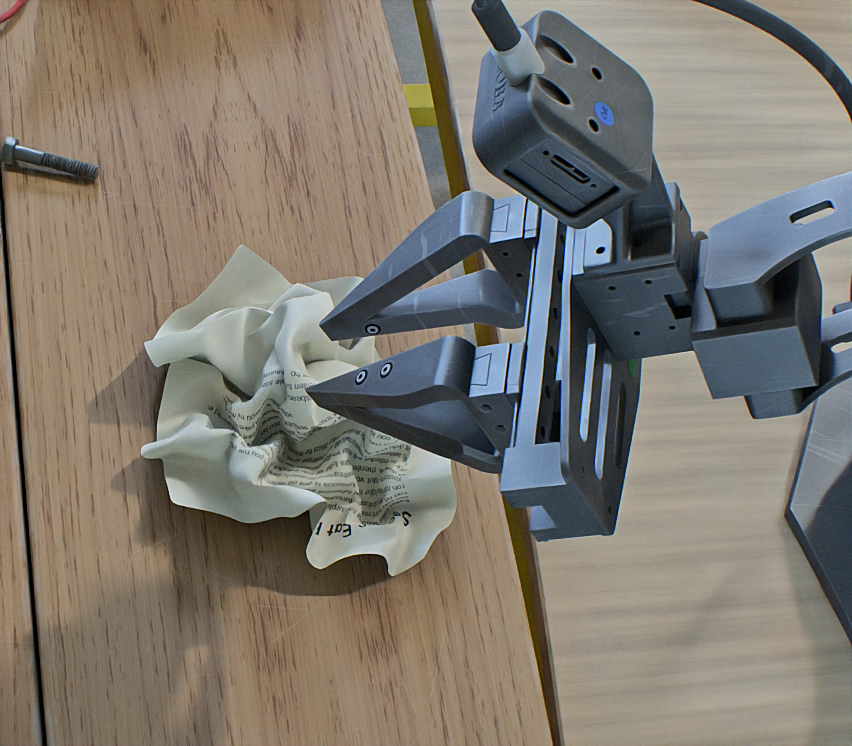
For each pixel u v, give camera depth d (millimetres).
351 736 637
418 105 1713
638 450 719
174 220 756
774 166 793
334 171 767
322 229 751
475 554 671
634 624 680
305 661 652
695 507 704
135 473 695
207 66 800
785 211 431
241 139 777
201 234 752
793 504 693
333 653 653
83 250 750
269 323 685
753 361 434
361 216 754
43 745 653
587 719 661
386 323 552
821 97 815
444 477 657
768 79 821
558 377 494
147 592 669
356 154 771
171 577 672
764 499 705
